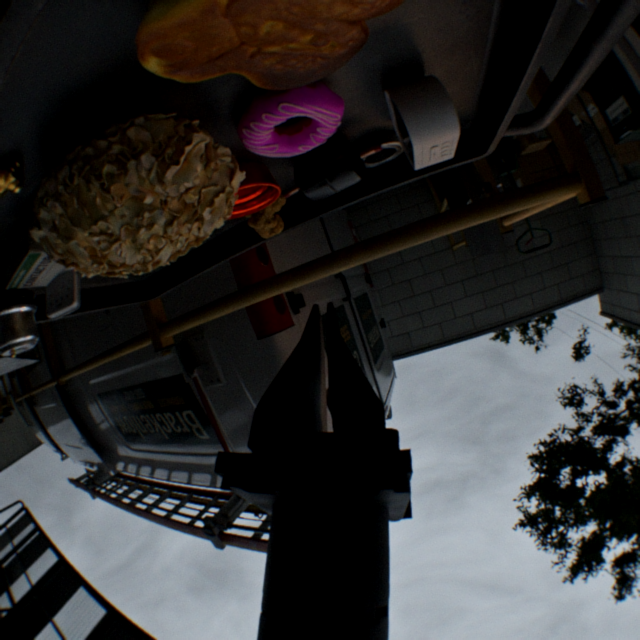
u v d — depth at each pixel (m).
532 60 0.139
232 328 1.071
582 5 0.482
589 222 2.438
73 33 0.074
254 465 0.102
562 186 0.394
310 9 0.094
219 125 0.240
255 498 0.113
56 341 1.764
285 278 0.616
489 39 0.171
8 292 0.230
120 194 0.160
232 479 0.106
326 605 0.070
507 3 0.112
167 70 0.111
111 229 0.170
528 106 1.731
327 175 0.347
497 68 0.201
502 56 0.177
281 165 0.376
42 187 0.154
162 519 1.625
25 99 0.092
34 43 0.062
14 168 0.134
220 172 0.225
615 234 1.965
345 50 0.142
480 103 0.297
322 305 1.504
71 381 1.756
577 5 0.498
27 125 0.112
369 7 0.098
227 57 0.120
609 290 2.369
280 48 0.126
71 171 0.148
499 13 0.131
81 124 0.148
